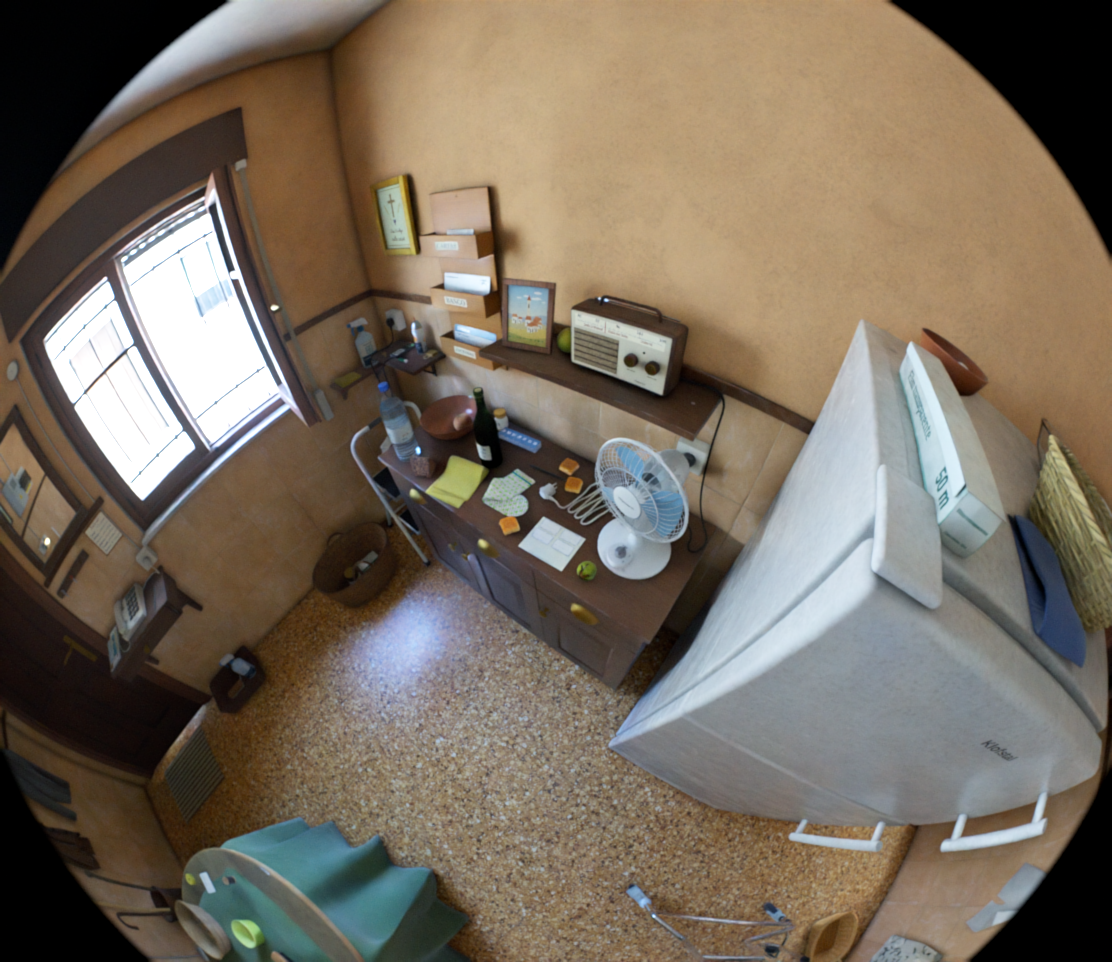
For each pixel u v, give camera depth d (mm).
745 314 643
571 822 1205
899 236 322
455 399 1406
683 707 507
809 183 370
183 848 683
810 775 371
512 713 1521
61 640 451
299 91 480
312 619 1782
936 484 181
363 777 1282
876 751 237
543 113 513
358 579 1675
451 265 1006
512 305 870
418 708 1520
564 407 1193
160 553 989
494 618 1817
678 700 562
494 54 398
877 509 183
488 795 1280
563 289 876
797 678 255
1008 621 128
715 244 575
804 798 457
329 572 1821
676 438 992
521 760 1385
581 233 726
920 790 216
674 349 683
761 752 415
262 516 1452
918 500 179
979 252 212
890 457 222
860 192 318
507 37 346
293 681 1545
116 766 639
